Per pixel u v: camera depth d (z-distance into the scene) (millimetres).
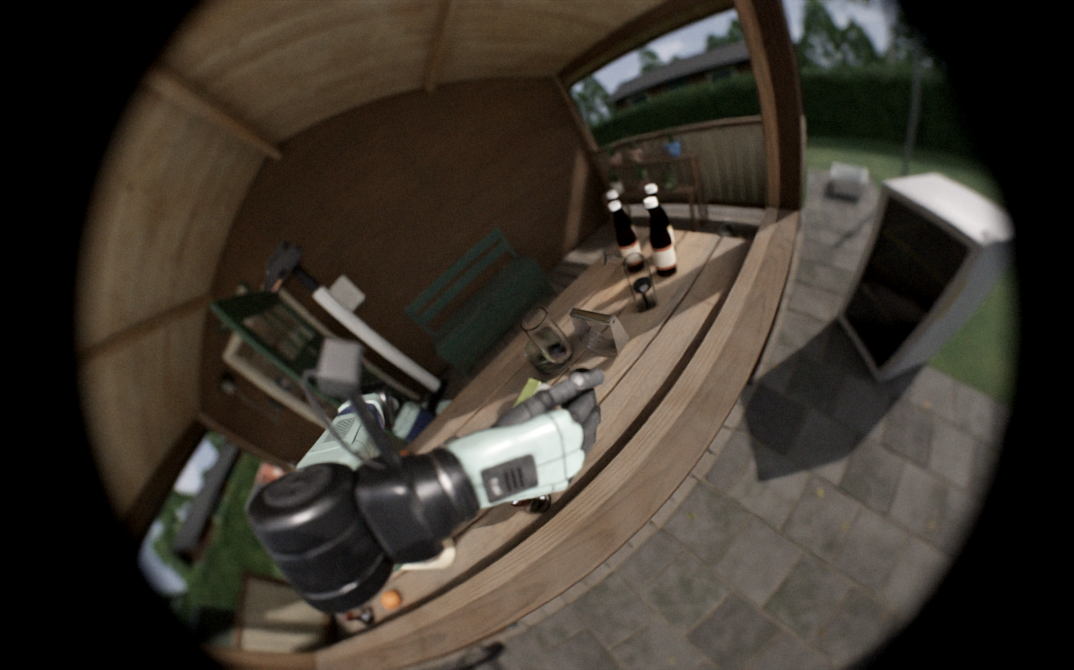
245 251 949
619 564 687
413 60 920
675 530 691
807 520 395
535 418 163
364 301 1776
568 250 2883
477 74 1442
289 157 942
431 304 2171
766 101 229
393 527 82
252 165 717
